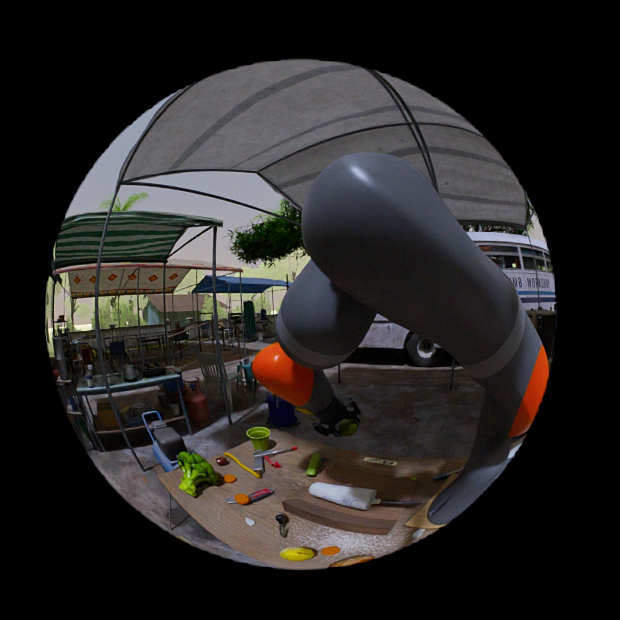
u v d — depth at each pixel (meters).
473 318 0.139
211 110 0.742
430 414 2.183
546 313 0.868
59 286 7.349
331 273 0.164
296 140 1.682
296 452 0.773
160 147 0.915
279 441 0.865
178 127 0.774
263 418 2.688
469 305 0.132
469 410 1.901
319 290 0.282
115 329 7.630
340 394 3.406
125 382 1.582
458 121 0.603
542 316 0.867
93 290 5.674
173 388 2.759
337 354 0.308
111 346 3.659
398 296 0.142
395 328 4.488
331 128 1.467
